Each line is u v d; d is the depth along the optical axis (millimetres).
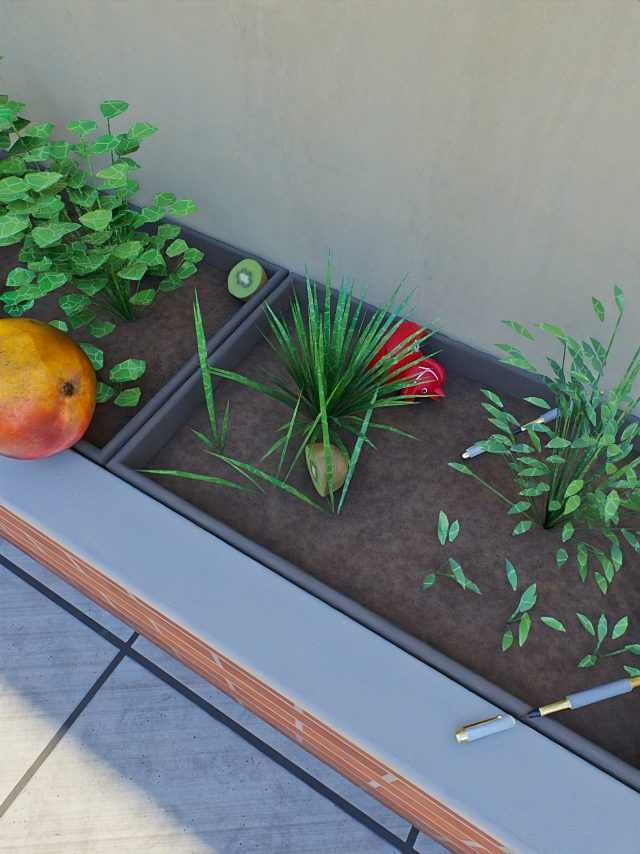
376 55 477
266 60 534
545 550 544
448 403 645
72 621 908
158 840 746
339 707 426
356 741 418
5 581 944
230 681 670
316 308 557
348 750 545
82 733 816
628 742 451
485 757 409
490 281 578
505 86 442
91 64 654
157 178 734
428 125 496
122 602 677
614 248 487
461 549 543
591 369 589
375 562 533
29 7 642
